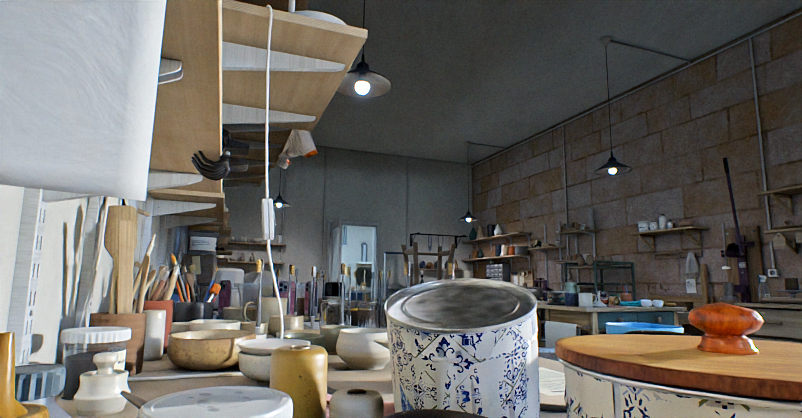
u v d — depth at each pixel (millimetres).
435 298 354
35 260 515
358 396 345
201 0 226
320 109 1194
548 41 4574
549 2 3949
